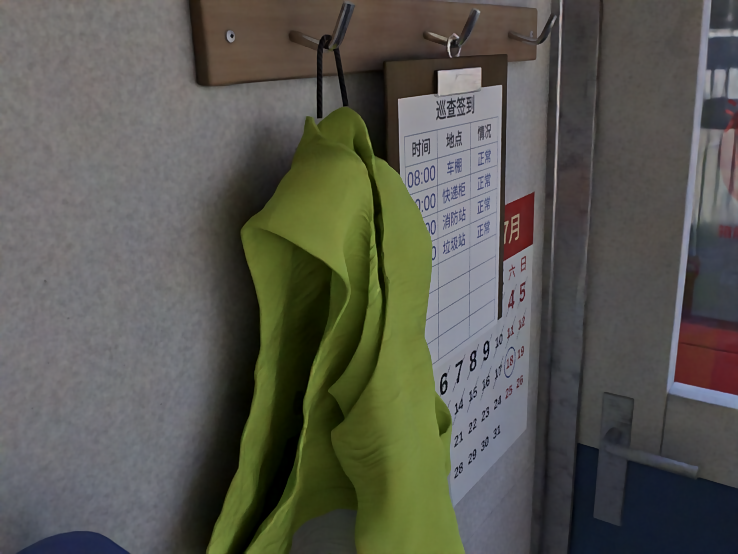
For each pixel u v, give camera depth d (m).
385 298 0.485
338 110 0.491
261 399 0.481
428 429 0.519
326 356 0.499
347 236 0.462
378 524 0.483
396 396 0.479
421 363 0.511
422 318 0.523
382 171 0.492
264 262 0.458
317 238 0.422
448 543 0.534
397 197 0.490
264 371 0.476
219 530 0.461
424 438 0.515
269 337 0.473
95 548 0.311
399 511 0.479
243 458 0.471
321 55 0.462
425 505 0.504
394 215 0.484
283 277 0.476
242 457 0.469
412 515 0.487
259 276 0.454
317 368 0.491
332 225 0.430
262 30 0.459
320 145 0.456
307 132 0.468
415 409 0.507
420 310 0.518
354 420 0.483
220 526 0.461
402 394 0.489
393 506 0.476
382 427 0.472
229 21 0.435
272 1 0.462
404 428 0.480
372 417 0.473
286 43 0.479
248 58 0.453
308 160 0.448
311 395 0.491
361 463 0.479
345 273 0.438
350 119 0.486
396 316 0.493
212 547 0.457
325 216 0.428
